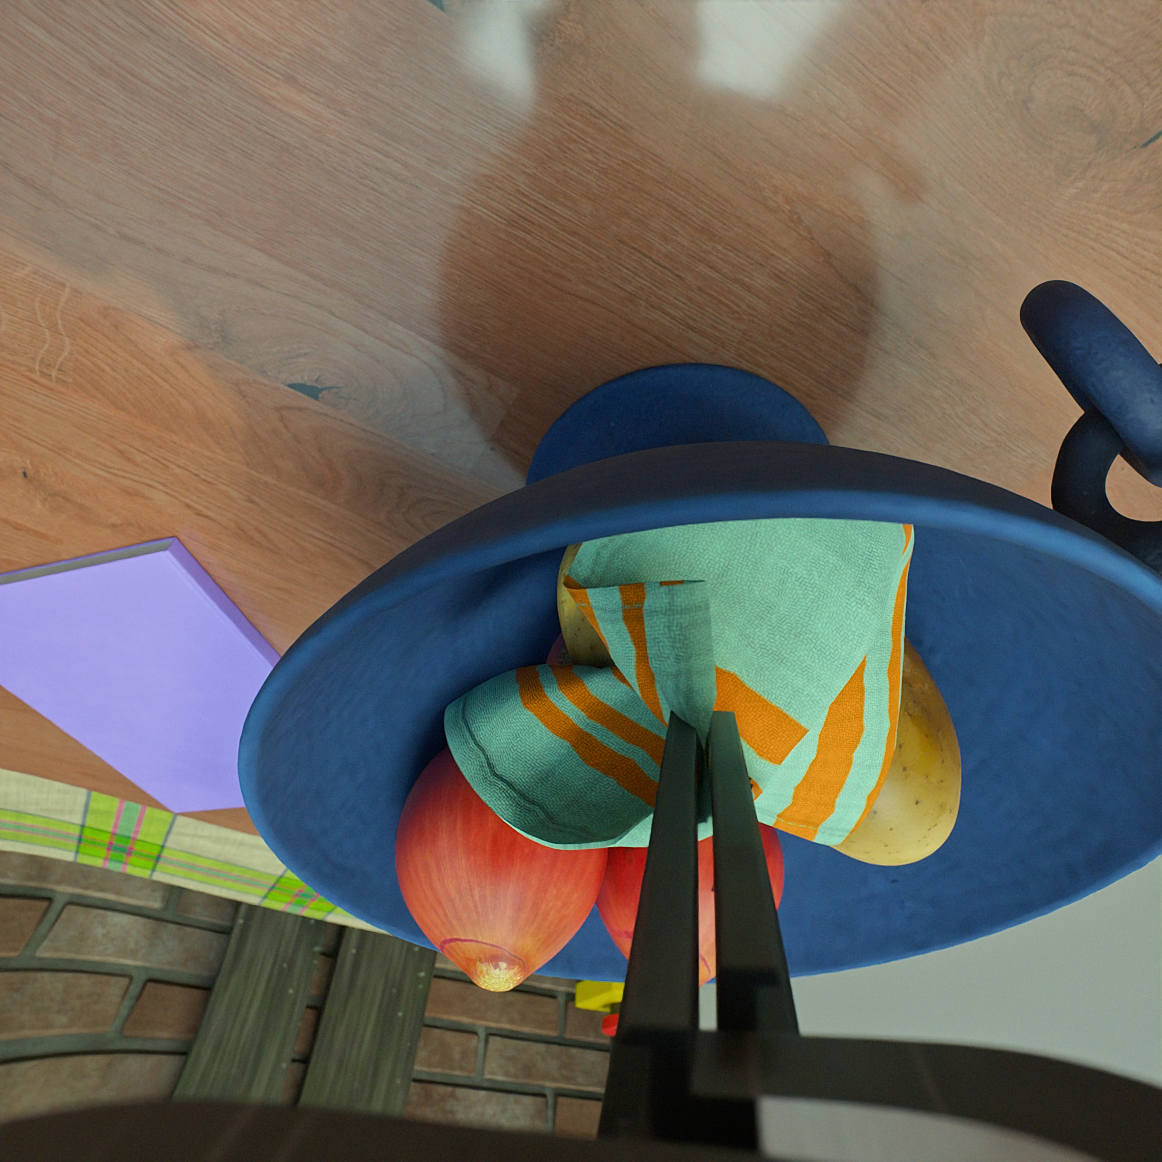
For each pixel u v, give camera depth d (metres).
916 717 0.205
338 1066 0.904
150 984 0.911
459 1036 1.069
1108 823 0.209
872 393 0.271
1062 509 0.152
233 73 0.198
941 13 0.188
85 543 0.331
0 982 0.858
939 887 0.265
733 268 0.238
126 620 0.355
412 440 0.288
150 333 0.255
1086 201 0.219
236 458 0.296
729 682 0.150
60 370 0.266
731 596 0.144
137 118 0.207
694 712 0.120
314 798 0.210
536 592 0.263
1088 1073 0.052
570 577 0.152
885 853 0.207
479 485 0.304
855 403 0.274
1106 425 0.151
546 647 0.284
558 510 0.115
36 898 0.913
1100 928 0.436
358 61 0.196
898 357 0.260
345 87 0.200
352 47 0.193
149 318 0.251
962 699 0.246
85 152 0.213
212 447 0.292
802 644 0.143
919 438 0.285
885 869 0.279
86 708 0.413
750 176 0.217
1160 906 0.417
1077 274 0.236
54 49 0.199
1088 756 0.209
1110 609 0.157
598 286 0.242
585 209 0.225
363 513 0.316
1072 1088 0.051
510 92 0.201
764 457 0.122
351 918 0.688
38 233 0.230
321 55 0.195
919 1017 0.510
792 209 0.224
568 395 0.272
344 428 0.284
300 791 0.201
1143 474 0.157
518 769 0.169
